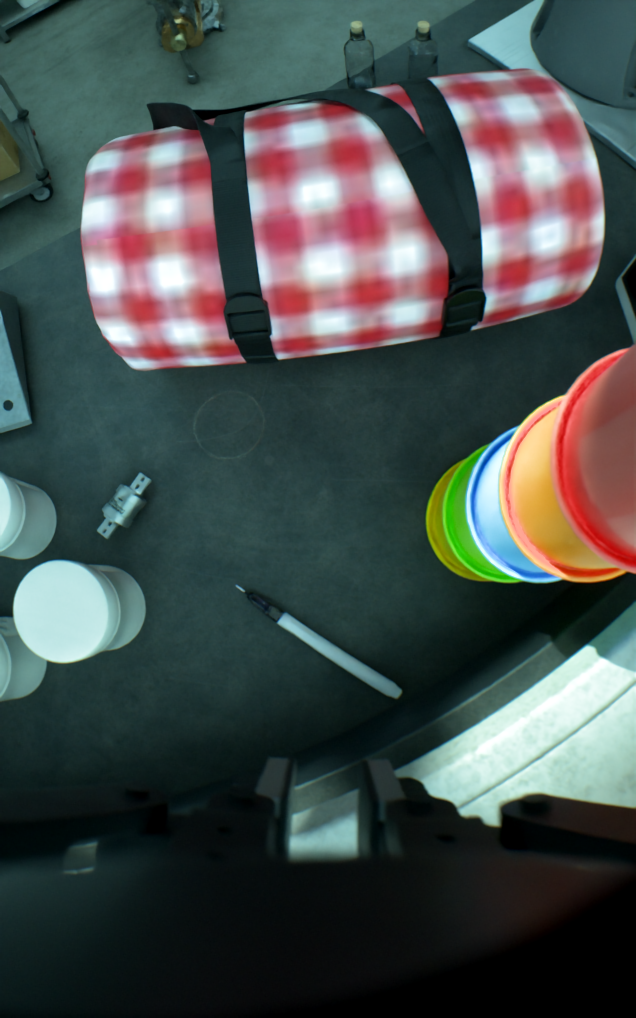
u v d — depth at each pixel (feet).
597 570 0.389
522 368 1.127
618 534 0.280
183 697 0.857
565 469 0.374
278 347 1.160
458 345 1.264
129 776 0.725
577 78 1.568
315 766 0.566
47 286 2.014
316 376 1.389
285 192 1.092
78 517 1.317
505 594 0.763
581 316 1.130
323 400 1.329
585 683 0.350
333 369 1.382
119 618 0.924
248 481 1.242
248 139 1.214
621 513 0.270
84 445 1.488
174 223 1.164
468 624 0.754
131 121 7.423
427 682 0.696
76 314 1.870
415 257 0.974
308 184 1.079
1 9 11.413
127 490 1.256
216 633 0.962
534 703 0.378
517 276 0.917
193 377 1.536
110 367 1.665
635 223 1.206
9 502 1.160
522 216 0.893
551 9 1.721
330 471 1.177
